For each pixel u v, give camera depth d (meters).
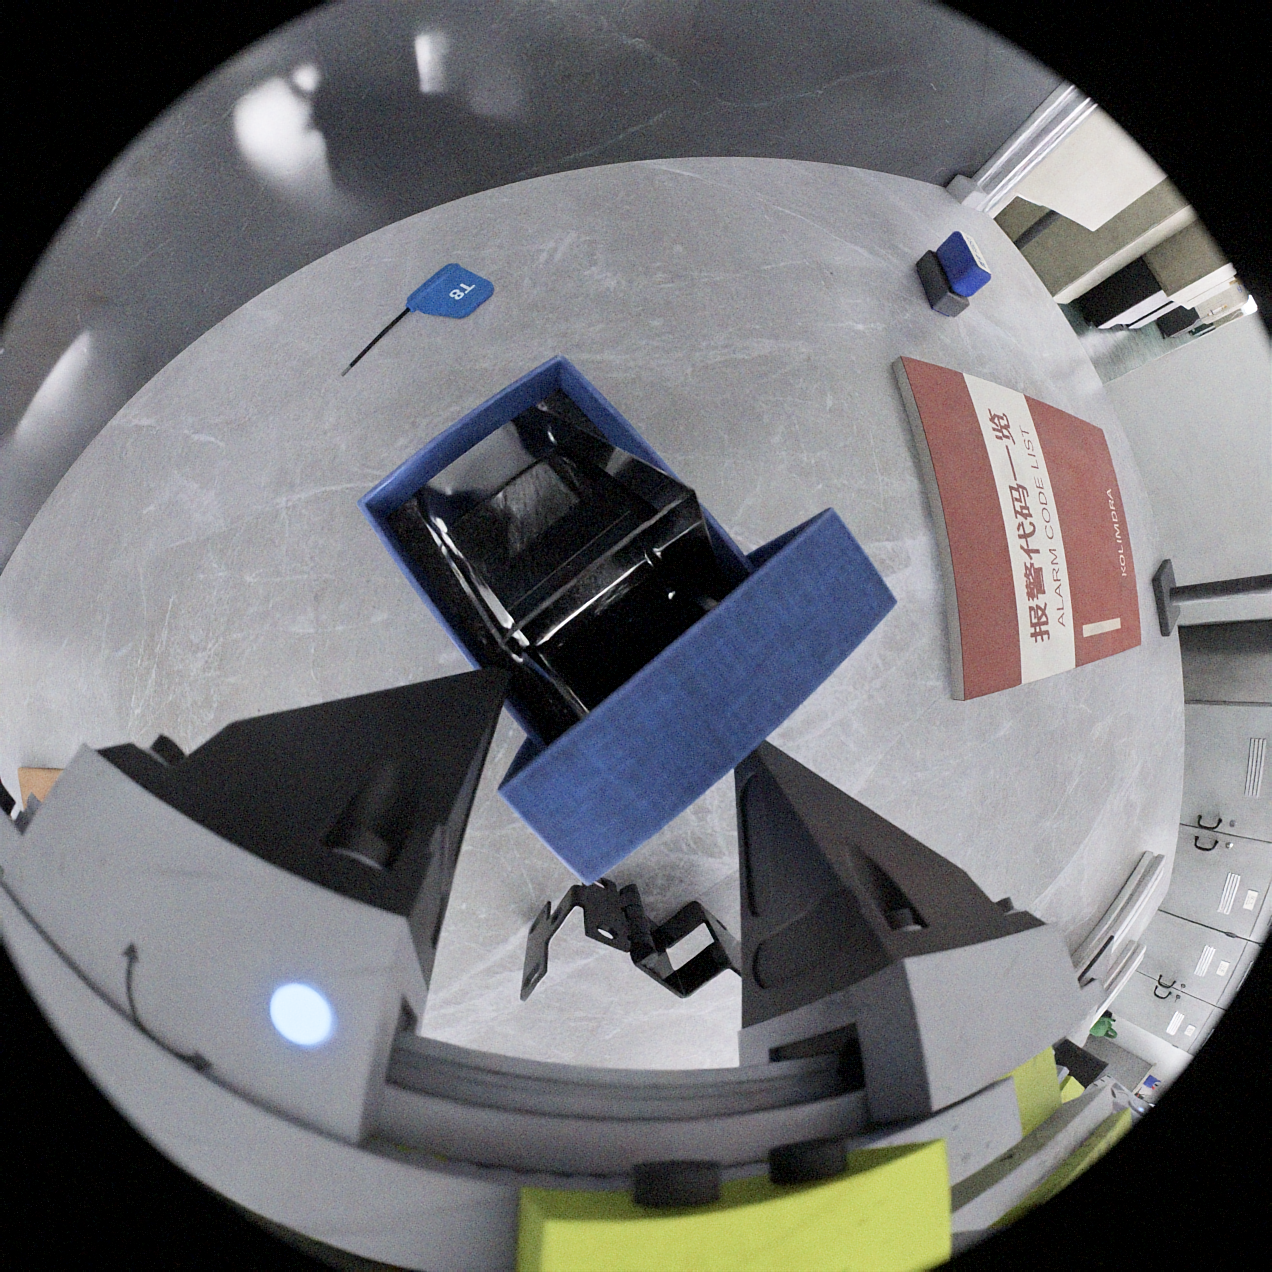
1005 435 0.207
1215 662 0.586
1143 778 0.238
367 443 0.174
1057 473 0.214
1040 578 0.205
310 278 0.171
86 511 0.145
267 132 0.070
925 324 0.216
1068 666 0.207
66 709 0.137
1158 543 0.255
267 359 0.167
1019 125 0.121
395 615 0.173
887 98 0.137
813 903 0.058
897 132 0.175
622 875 0.180
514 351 0.184
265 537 0.166
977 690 0.194
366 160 0.124
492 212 0.185
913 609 0.202
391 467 0.175
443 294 0.174
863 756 0.195
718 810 0.186
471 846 0.173
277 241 0.140
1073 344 0.250
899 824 0.197
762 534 0.193
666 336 0.193
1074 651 0.208
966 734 0.204
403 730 0.059
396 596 0.174
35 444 0.096
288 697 0.165
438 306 0.174
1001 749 0.208
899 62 0.096
